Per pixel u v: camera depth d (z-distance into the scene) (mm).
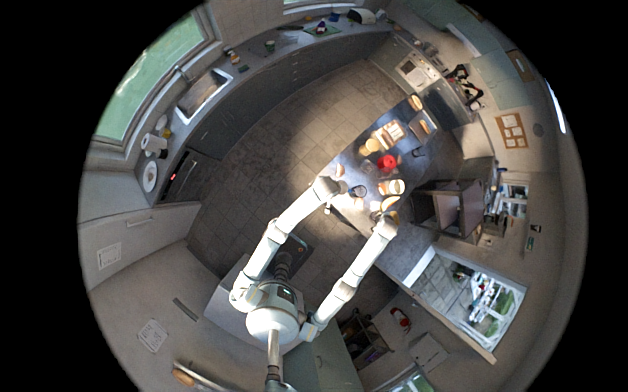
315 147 1708
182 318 686
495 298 4342
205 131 781
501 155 1384
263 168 1608
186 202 1144
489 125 1218
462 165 2420
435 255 2553
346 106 1682
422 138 1048
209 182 1447
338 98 1633
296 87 1304
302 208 553
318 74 1307
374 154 974
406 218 2195
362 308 2316
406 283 2458
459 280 2906
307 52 746
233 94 711
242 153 1503
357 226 1034
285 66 821
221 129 952
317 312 737
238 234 1662
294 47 625
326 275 2035
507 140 1039
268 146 1570
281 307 677
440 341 1149
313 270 1977
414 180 1090
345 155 930
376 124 937
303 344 1243
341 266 2064
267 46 501
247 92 819
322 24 465
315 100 1574
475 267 1536
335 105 1647
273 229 656
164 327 432
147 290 483
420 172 1093
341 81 1577
